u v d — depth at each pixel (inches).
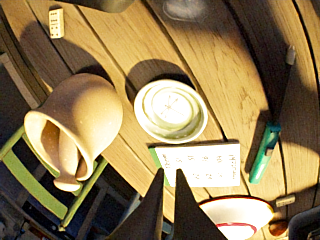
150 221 2.18
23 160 49.34
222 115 9.87
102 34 8.77
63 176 8.01
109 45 9.09
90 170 7.74
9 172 43.19
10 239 46.44
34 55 10.61
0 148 15.89
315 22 5.20
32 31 9.40
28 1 7.96
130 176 15.69
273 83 7.92
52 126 9.55
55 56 10.27
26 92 56.99
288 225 13.66
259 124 9.51
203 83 9.09
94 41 9.14
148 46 8.66
